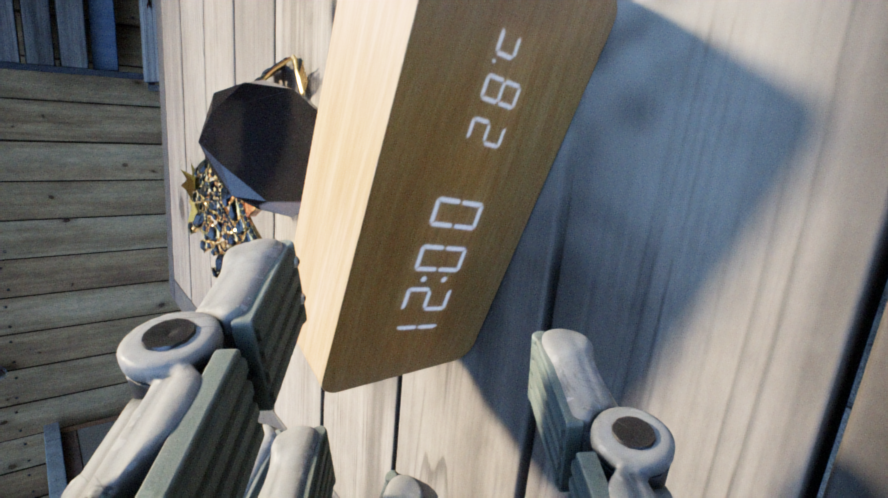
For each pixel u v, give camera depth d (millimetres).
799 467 138
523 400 215
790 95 131
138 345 82
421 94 142
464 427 247
